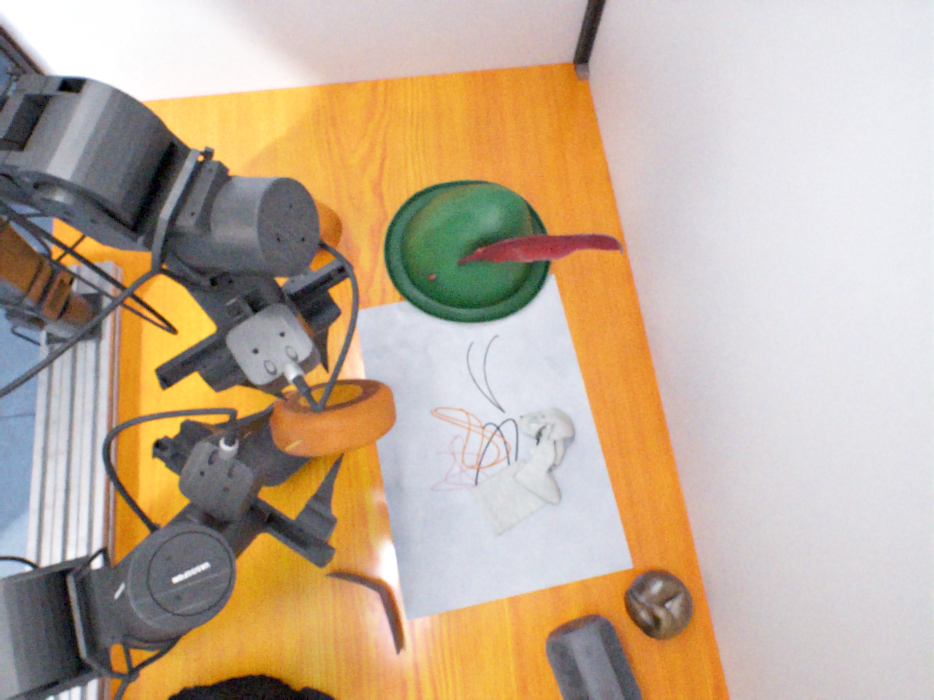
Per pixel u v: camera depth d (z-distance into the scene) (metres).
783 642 0.594
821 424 0.492
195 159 0.354
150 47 0.858
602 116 0.943
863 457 0.448
